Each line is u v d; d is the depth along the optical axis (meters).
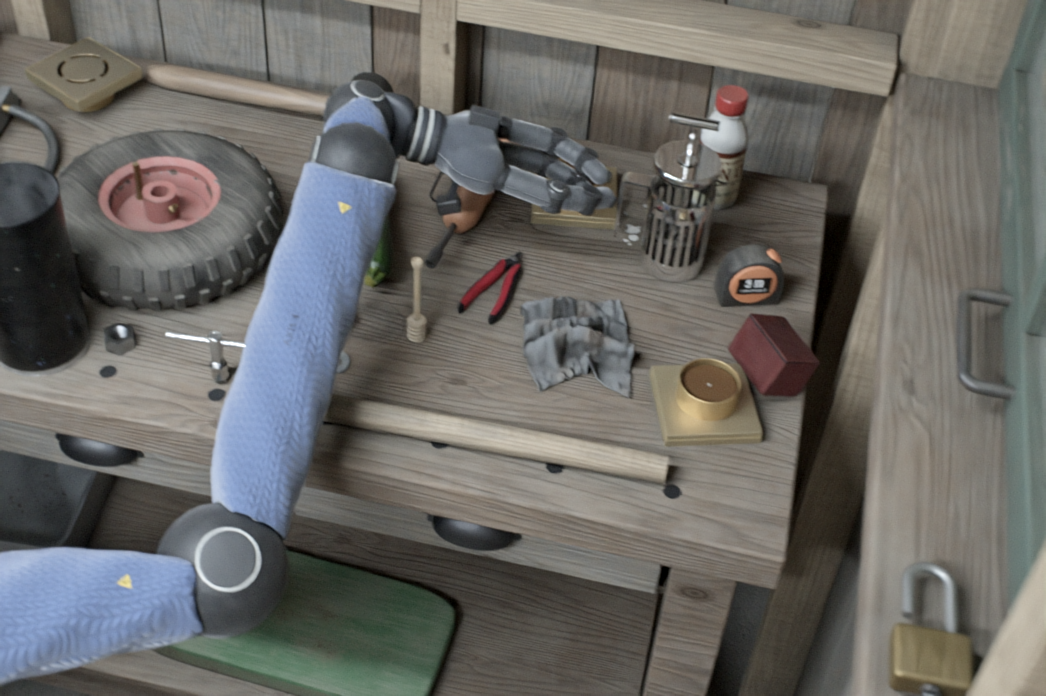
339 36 1.901
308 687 1.920
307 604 2.014
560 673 1.995
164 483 1.618
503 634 2.034
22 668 1.197
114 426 1.473
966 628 0.907
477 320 1.590
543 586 2.096
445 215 1.670
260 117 1.826
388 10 1.857
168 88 1.844
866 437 1.683
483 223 1.707
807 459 2.188
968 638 0.879
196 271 1.530
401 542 2.137
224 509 1.278
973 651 0.895
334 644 1.972
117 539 2.110
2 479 2.172
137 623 1.220
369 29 1.883
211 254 1.536
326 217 1.383
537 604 2.074
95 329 1.545
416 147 1.518
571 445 1.432
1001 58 1.315
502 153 1.595
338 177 1.397
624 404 1.514
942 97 1.319
